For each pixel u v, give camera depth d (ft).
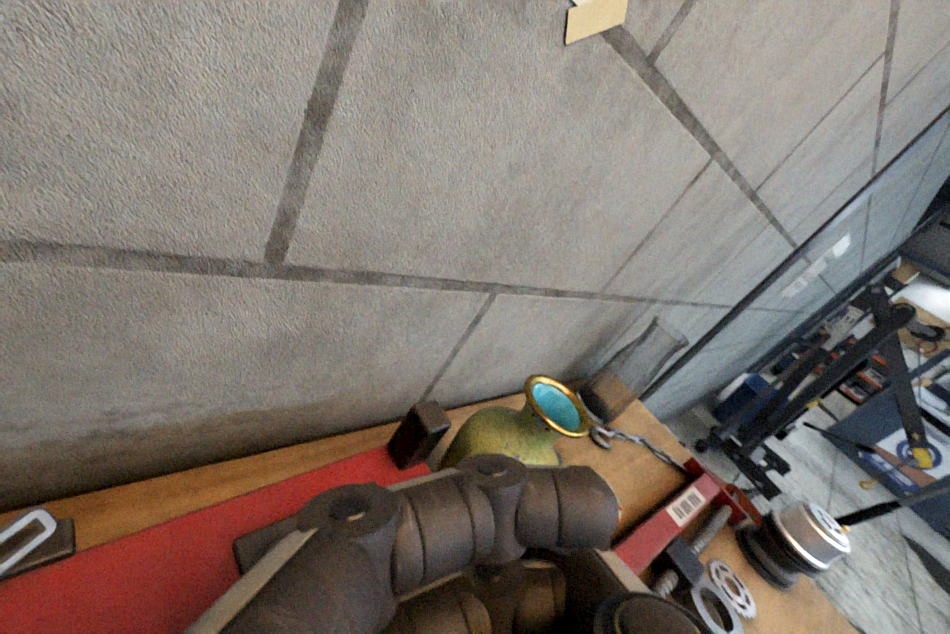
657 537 1.607
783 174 2.067
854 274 9.626
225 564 0.655
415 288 1.101
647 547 1.534
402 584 0.282
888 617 7.771
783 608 1.823
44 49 0.454
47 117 0.493
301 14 0.557
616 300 2.021
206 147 0.605
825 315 15.629
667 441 2.513
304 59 0.595
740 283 3.338
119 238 0.627
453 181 0.912
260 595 0.209
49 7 0.436
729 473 9.153
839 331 8.022
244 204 0.694
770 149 1.755
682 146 1.342
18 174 0.514
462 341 1.452
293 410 1.186
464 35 0.698
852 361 7.366
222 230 0.705
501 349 1.682
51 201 0.551
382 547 0.274
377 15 0.607
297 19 0.558
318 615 0.209
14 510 0.842
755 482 8.240
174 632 0.567
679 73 1.076
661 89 1.082
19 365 0.677
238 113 0.597
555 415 1.142
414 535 0.291
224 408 1.021
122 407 0.850
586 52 0.863
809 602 1.954
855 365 7.437
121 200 0.594
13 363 0.670
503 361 1.781
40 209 0.550
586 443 2.060
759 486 8.059
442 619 0.321
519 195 1.068
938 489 5.548
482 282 1.258
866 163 2.839
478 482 0.342
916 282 23.671
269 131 0.637
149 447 0.973
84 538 0.861
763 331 7.228
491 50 0.744
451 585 0.349
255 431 1.157
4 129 0.480
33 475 0.847
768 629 1.672
